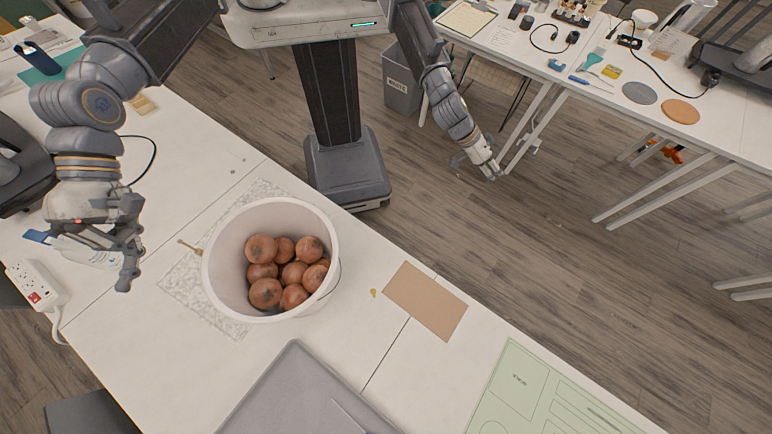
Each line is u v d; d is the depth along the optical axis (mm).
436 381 685
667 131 1149
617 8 2995
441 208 1763
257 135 1980
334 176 1528
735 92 1250
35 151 890
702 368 1396
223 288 554
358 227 869
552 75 1256
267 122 2040
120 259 773
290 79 2267
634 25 1258
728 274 1634
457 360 708
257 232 665
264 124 2030
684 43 1274
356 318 745
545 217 1763
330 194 1485
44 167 864
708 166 2013
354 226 870
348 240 848
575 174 1932
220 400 650
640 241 1711
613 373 1370
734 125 1151
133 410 635
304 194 917
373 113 2126
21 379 1263
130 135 991
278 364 684
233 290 591
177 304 744
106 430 640
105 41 368
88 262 703
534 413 662
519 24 1438
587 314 1496
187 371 674
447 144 2012
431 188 1830
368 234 860
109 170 355
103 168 349
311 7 782
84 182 337
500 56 1329
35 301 697
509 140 1687
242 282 650
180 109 1069
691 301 1551
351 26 829
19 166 862
